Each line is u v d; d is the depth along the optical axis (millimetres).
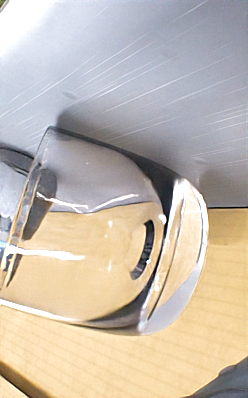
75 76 185
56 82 196
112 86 183
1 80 212
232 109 169
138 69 165
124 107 197
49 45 170
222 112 174
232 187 242
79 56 170
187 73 157
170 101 179
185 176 250
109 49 159
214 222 277
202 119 184
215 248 268
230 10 123
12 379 387
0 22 166
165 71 160
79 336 337
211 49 141
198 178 246
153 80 169
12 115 249
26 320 409
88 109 210
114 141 236
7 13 159
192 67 153
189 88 166
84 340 330
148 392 263
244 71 146
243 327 231
